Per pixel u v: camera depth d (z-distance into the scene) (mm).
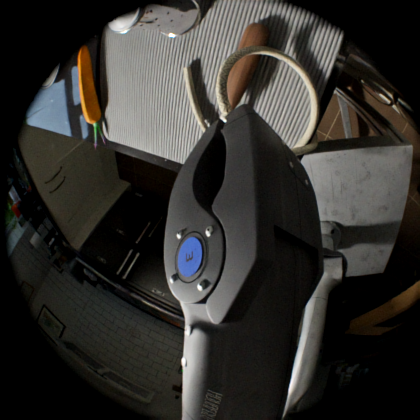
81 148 1121
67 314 1403
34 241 1190
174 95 203
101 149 1359
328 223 399
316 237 114
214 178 121
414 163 752
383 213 325
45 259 1515
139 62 175
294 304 83
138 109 229
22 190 958
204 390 64
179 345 1573
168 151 268
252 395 58
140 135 261
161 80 191
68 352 875
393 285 1599
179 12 101
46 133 737
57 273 1629
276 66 147
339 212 375
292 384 219
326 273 337
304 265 100
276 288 76
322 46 112
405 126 650
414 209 947
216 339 73
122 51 164
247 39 124
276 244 82
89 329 1400
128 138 271
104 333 1434
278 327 74
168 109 219
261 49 121
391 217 320
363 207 340
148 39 150
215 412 55
